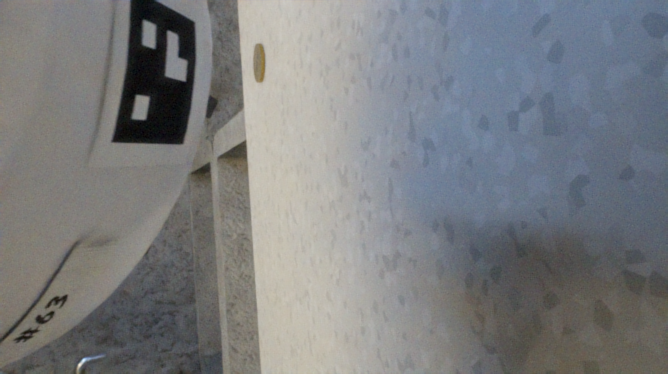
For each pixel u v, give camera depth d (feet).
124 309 4.516
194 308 4.711
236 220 2.687
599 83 0.295
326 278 0.753
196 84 0.240
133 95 0.193
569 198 0.321
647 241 0.273
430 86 0.462
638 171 0.276
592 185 0.304
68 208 0.183
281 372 1.040
